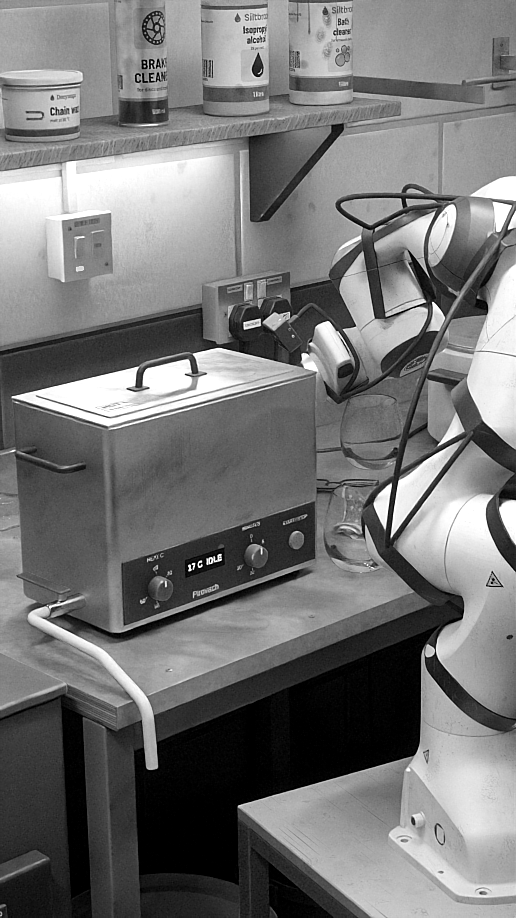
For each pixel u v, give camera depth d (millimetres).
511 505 1911
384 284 2392
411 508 1952
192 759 2939
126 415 2087
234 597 2259
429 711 1988
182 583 2172
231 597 2259
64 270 2511
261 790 3013
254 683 2142
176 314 2728
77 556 2139
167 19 2603
